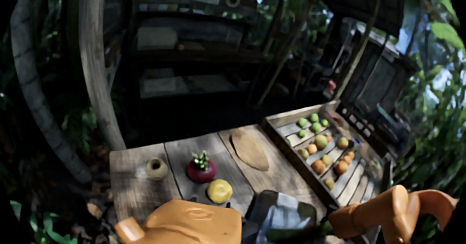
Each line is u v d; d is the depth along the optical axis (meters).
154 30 1.289
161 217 0.111
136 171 0.374
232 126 1.892
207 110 2.006
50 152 0.511
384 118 1.807
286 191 0.461
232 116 2.046
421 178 0.689
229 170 0.482
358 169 0.657
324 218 0.339
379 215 0.143
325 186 0.446
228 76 2.203
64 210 0.357
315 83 3.154
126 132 1.312
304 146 0.713
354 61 1.304
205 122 1.821
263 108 2.406
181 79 1.923
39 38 0.385
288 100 2.889
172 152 0.474
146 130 1.460
